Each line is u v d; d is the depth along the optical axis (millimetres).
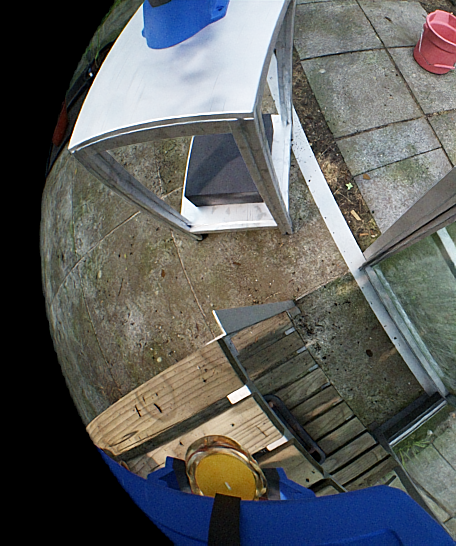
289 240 880
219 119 250
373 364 939
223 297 719
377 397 915
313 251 918
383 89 1206
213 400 149
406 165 1188
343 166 1044
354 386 884
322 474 178
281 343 570
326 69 1068
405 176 1174
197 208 610
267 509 64
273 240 849
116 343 414
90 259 384
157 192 622
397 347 1000
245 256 787
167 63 189
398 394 957
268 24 279
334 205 989
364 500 97
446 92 1407
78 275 317
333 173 1017
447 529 379
